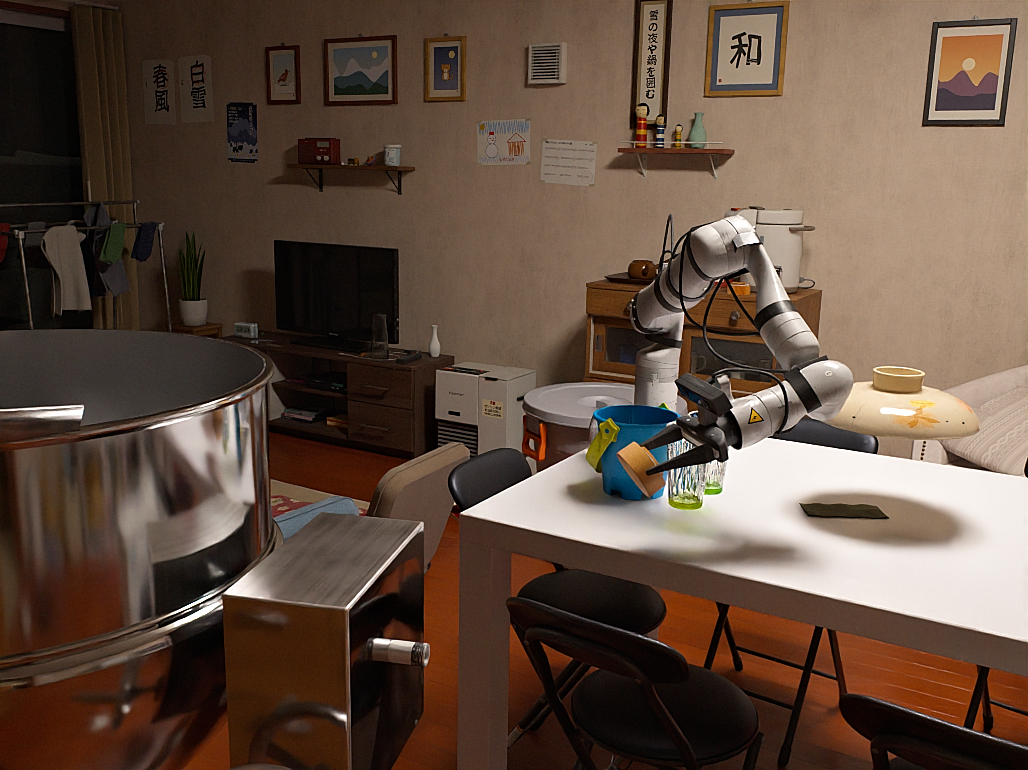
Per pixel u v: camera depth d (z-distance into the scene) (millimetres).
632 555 1564
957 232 3515
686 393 1534
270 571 1148
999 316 3495
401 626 1249
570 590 2021
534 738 2306
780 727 2372
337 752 1096
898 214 3603
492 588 1721
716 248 1671
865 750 2284
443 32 4424
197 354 1533
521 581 3175
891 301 3668
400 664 1255
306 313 4816
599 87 4097
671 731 1401
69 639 1037
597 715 1580
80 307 4727
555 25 4147
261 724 1110
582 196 4224
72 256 4701
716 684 1670
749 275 3640
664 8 3894
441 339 4727
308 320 4817
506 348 4552
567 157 4226
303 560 1182
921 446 3162
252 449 1234
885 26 3514
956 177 3485
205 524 1145
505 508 1750
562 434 3108
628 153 4085
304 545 1228
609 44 4043
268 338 4936
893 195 3600
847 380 1527
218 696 1202
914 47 3479
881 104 3566
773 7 3687
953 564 1539
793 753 2267
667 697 1618
